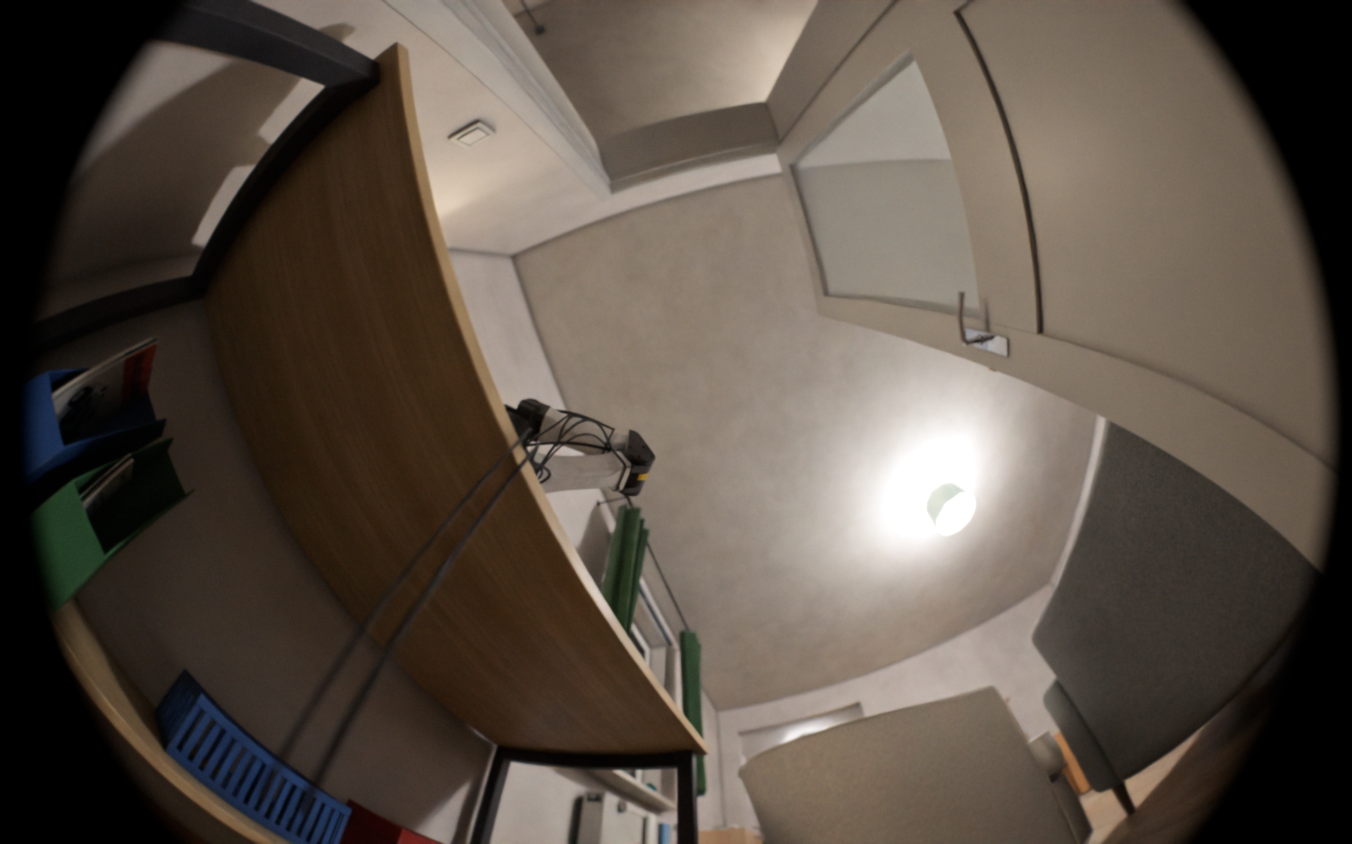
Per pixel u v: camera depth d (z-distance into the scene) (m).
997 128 0.342
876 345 2.154
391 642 0.144
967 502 2.311
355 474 0.404
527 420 0.700
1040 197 0.342
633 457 0.708
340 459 0.396
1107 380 0.317
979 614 3.312
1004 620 3.233
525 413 0.708
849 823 0.446
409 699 0.603
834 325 2.113
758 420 2.341
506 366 1.673
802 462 2.455
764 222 1.895
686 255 1.971
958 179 0.508
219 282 0.273
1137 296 0.225
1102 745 0.261
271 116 0.176
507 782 0.730
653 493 2.535
